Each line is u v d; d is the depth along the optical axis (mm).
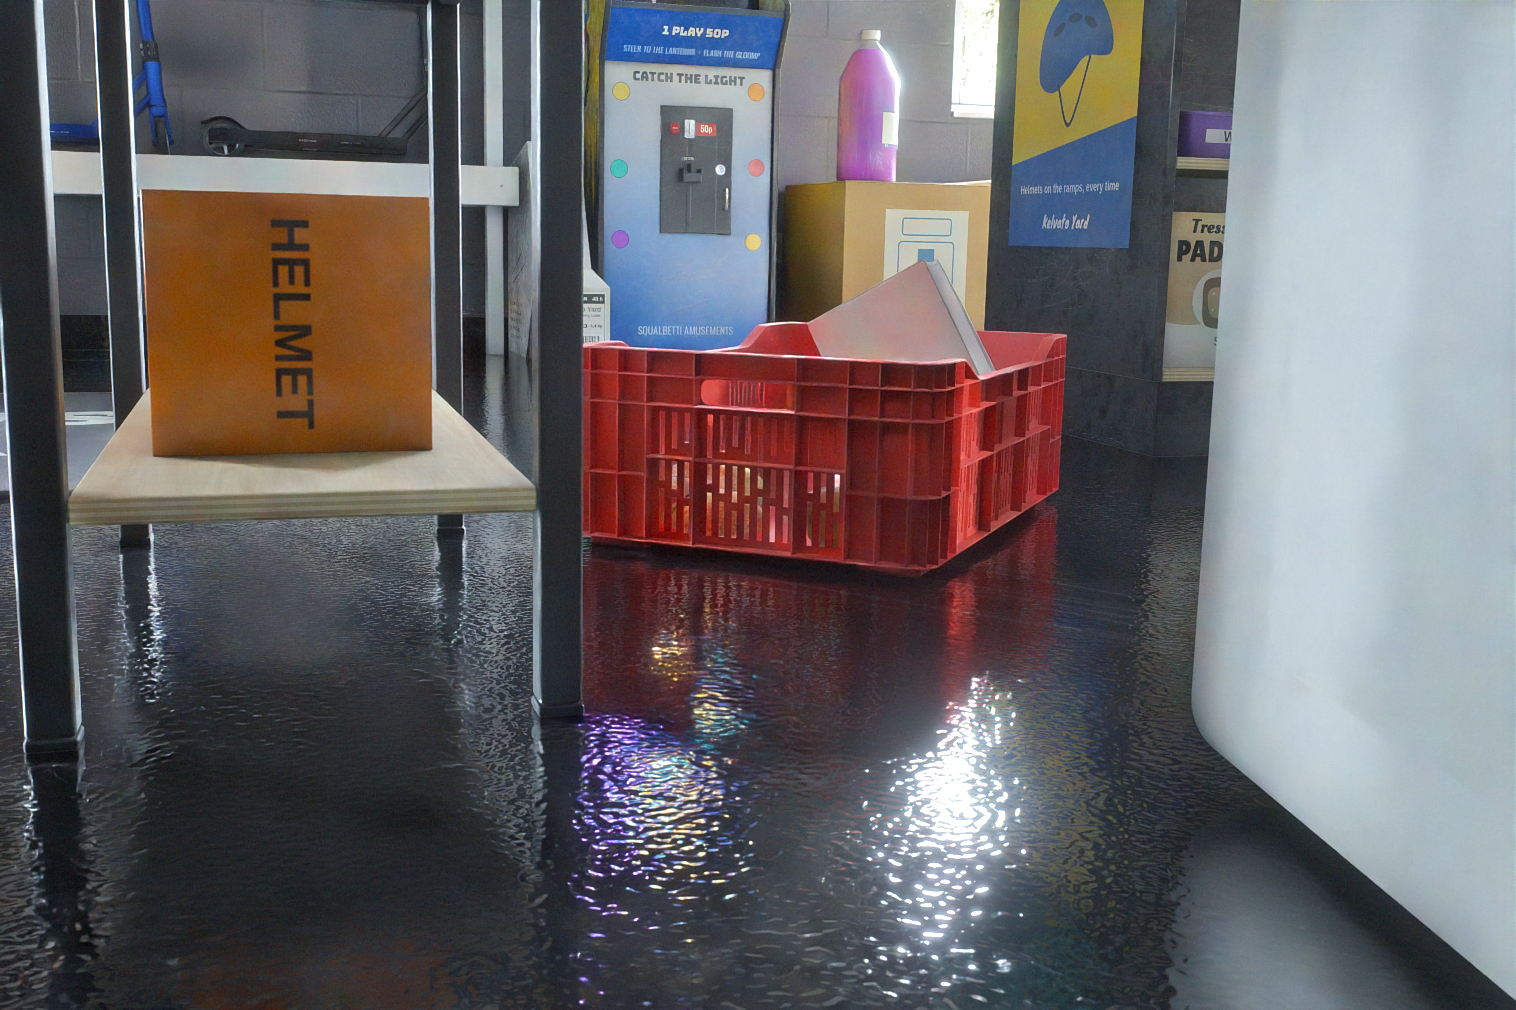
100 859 807
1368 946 738
